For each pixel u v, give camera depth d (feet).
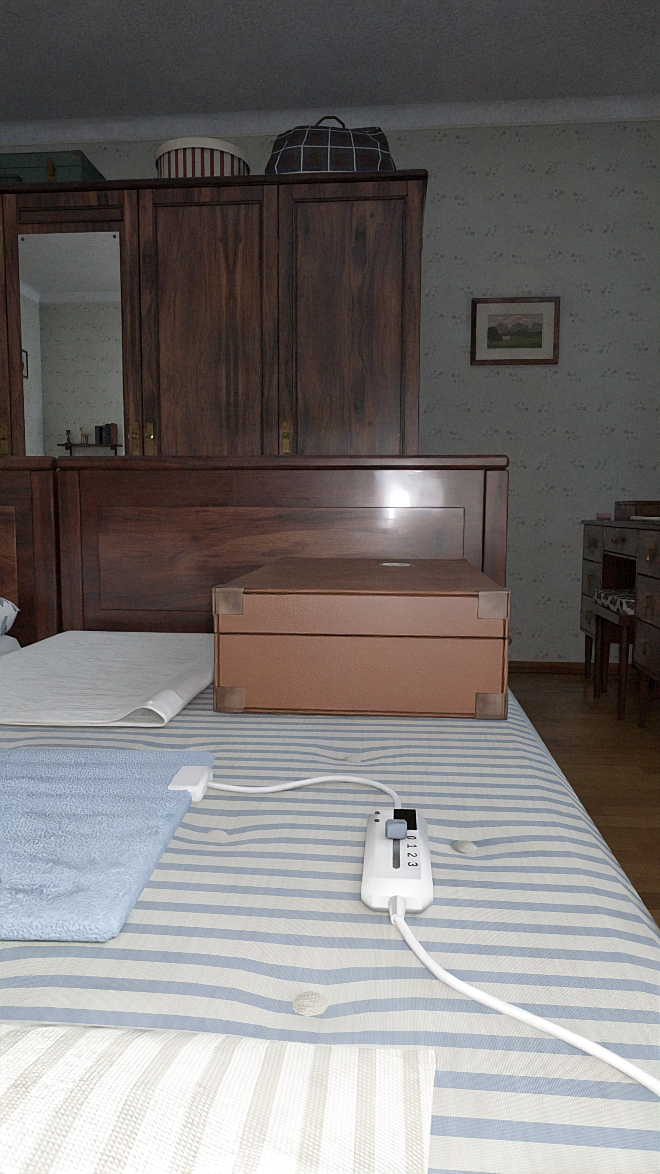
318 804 2.283
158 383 9.859
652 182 11.107
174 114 11.388
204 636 5.114
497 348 11.489
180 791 2.223
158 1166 0.651
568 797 2.396
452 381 11.638
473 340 11.492
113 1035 0.831
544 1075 1.194
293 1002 1.408
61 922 1.531
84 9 8.990
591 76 10.349
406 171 9.310
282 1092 0.802
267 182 9.488
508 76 10.356
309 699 3.239
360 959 1.513
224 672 3.260
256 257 9.607
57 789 2.229
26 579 5.574
